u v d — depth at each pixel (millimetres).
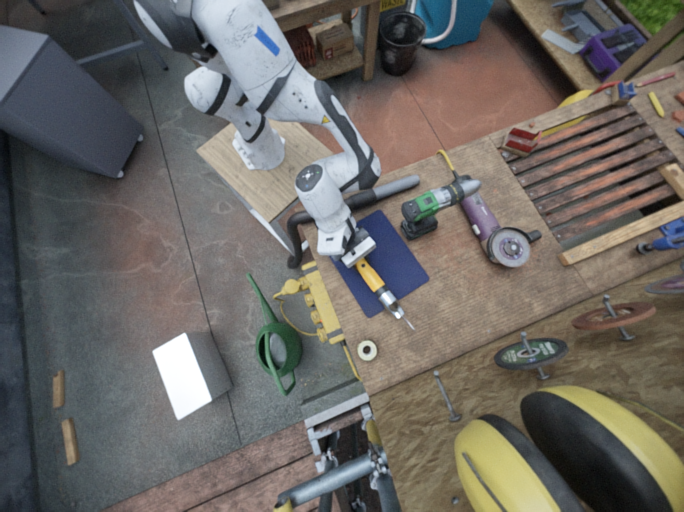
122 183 1845
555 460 205
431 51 2079
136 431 1449
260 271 1661
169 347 1302
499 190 893
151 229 1751
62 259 1715
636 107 963
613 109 964
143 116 1986
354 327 791
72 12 2287
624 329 467
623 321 432
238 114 792
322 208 575
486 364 621
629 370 377
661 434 259
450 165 882
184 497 1365
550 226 856
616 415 171
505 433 182
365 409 1276
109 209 1797
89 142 1572
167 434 1442
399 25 1908
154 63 2119
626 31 1656
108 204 1807
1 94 1193
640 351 413
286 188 1030
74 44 2191
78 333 1592
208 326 1582
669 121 945
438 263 834
